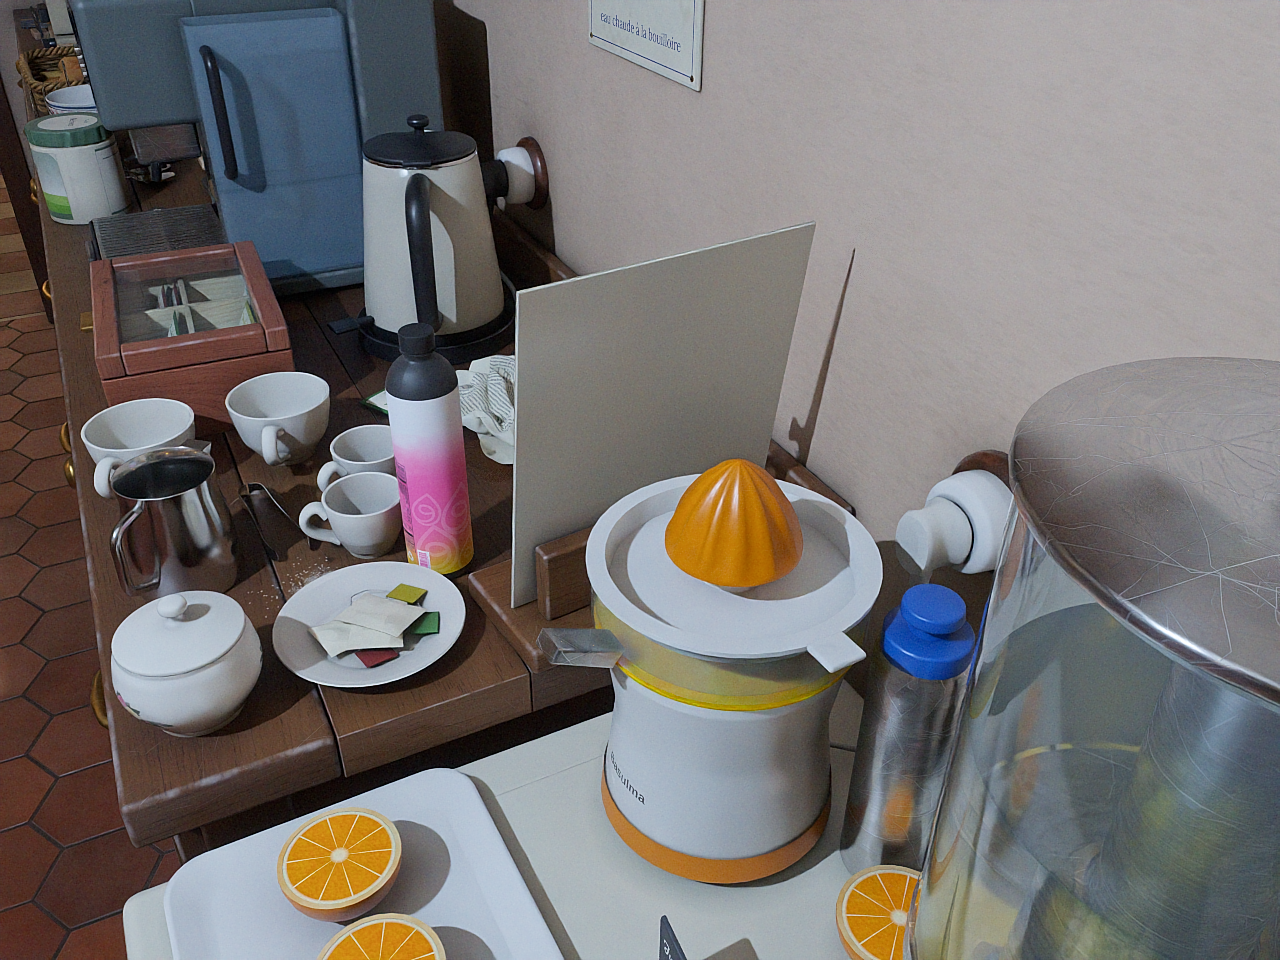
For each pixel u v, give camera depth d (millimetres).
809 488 872
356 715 735
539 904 670
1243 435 307
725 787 633
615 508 660
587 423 722
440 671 772
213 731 720
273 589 847
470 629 811
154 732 720
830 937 654
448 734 764
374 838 658
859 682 915
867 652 892
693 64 903
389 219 1109
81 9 1114
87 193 1503
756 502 583
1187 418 316
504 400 1043
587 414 717
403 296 1143
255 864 684
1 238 3925
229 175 1175
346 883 631
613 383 714
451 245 1125
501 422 1033
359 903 622
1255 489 284
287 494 959
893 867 652
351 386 1131
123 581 777
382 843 655
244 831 736
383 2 1187
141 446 984
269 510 938
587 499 769
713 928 658
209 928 646
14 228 4013
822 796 687
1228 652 244
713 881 666
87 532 908
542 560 757
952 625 574
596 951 644
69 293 1322
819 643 558
